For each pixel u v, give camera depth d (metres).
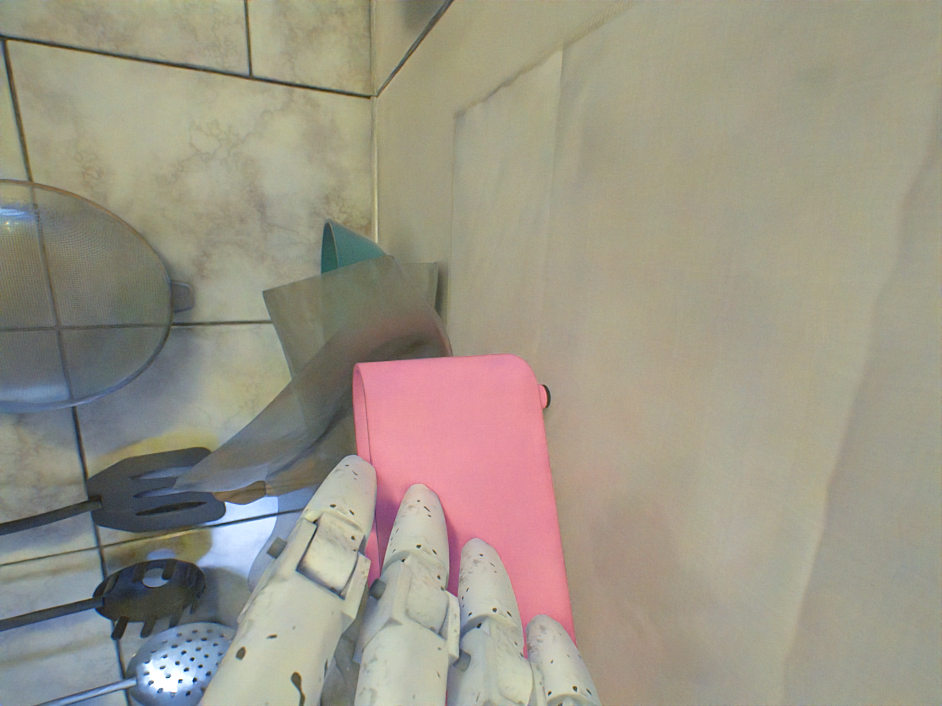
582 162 0.136
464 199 0.222
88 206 0.312
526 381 0.147
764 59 0.085
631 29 0.115
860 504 0.075
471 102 0.208
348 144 0.393
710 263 0.098
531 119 0.161
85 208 0.332
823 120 0.076
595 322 0.135
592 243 0.134
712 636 0.103
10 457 0.351
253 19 0.345
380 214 0.402
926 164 0.065
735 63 0.090
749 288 0.090
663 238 0.110
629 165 0.119
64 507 0.354
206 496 0.403
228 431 0.411
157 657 0.406
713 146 0.096
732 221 0.093
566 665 0.092
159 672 0.410
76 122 0.319
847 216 0.074
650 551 0.120
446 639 0.076
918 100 0.065
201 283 0.374
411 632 0.071
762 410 0.089
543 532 0.139
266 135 0.367
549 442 0.163
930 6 0.063
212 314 0.383
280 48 0.356
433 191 0.266
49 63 0.306
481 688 0.074
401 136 0.323
